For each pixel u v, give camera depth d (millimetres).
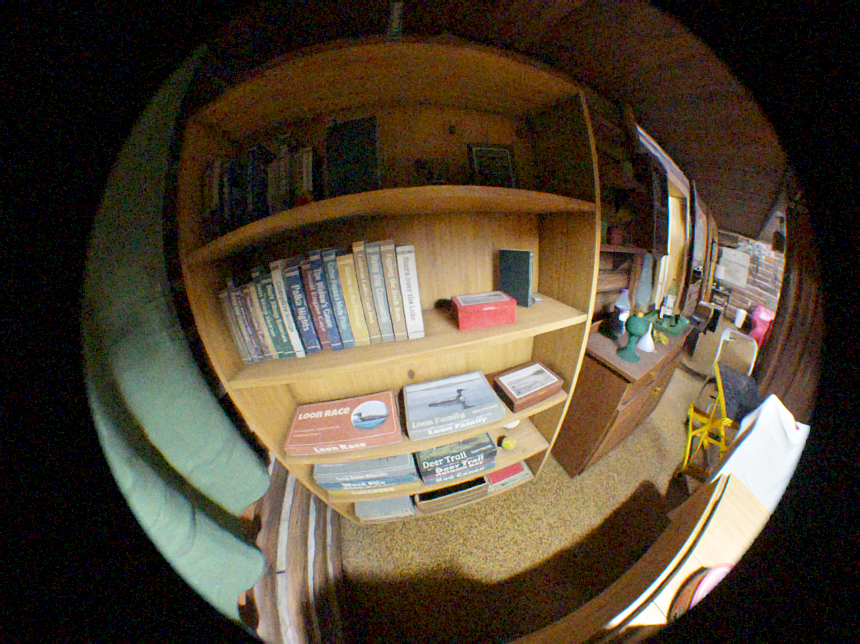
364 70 222
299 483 580
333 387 674
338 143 272
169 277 189
